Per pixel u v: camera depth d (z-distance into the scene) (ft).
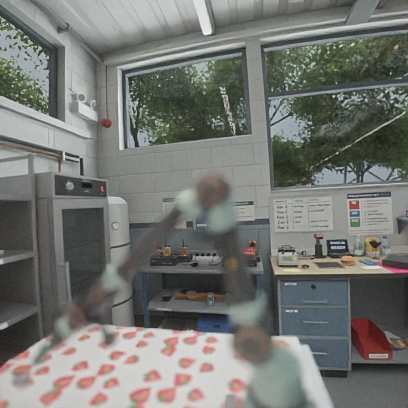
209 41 7.842
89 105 8.299
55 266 4.329
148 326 6.605
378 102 21.744
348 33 7.305
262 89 7.596
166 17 7.361
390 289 6.604
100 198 5.797
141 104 22.304
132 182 8.581
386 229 6.632
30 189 4.324
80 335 3.186
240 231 7.708
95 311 1.452
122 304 6.963
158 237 1.355
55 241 4.351
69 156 7.256
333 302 5.286
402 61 15.816
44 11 6.190
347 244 6.708
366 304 6.744
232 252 1.226
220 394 2.064
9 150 5.448
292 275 5.358
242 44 7.887
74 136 7.711
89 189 5.395
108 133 8.827
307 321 5.292
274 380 1.087
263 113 7.581
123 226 7.210
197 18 7.478
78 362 2.590
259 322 1.168
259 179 7.594
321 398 1.933
